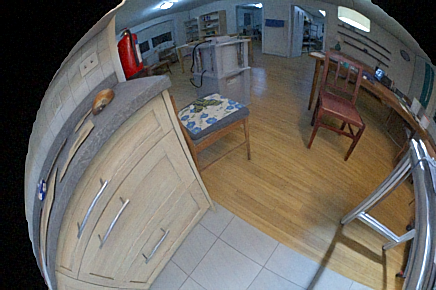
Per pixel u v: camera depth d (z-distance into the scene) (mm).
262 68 2410
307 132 1443
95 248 281
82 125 262
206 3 1693
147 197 479
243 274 876
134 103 244
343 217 980
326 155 1303
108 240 347
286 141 1377
